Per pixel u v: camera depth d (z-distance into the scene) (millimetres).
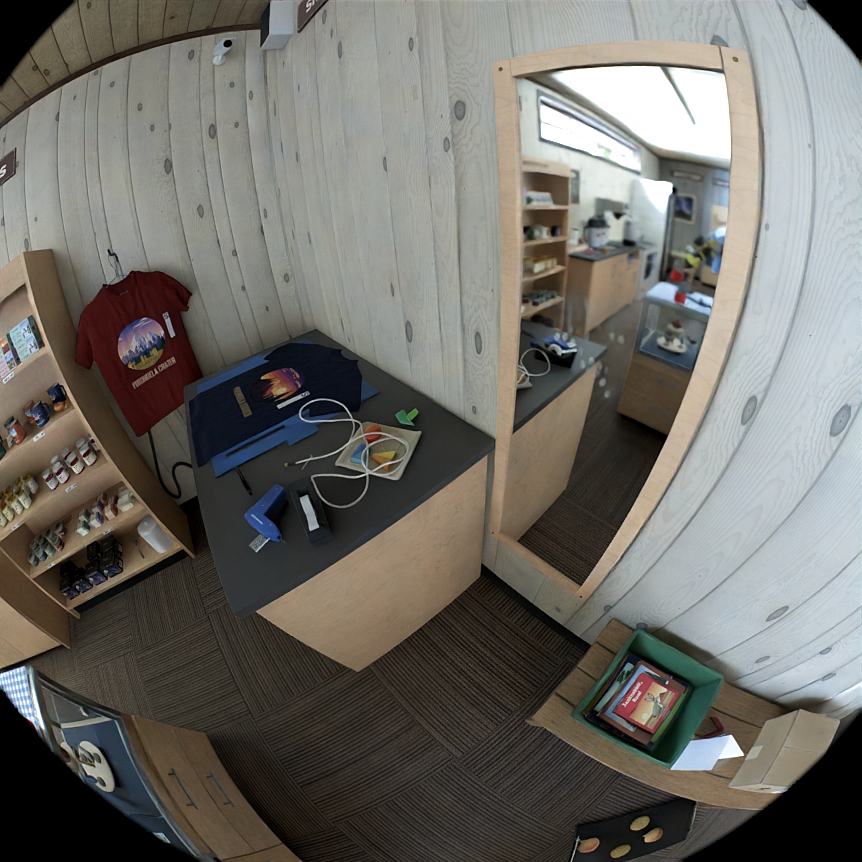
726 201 256
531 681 901
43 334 573
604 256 434
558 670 921
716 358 349
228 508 673
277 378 1175
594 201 402
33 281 487
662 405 455
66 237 679
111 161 696
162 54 538
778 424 304
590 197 404
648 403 475
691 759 228
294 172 1130
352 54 578
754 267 271
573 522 735
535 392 669
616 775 441
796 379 265
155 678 696
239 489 728
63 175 516
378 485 739
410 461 800
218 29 638
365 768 596
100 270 892
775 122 144
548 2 241
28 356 550
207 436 890
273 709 766
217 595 1201
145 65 514
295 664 970
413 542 808
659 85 231
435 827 357
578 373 566
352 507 686
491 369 764
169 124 821
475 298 704
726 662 432
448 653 1045
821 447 242
